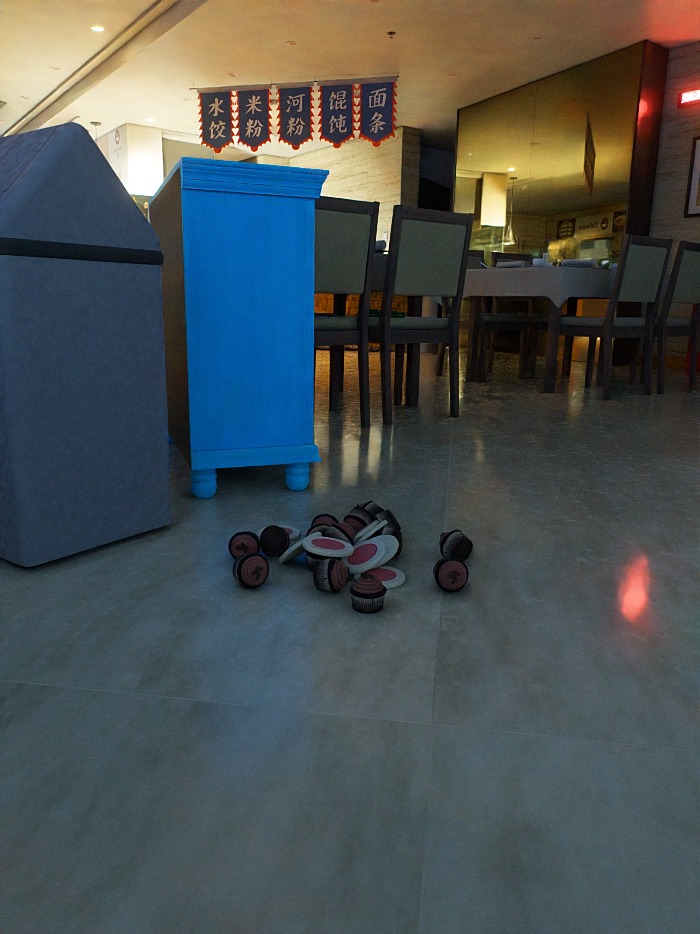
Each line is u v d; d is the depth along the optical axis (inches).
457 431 116.13
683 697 38.20
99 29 245.27
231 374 72.15
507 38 229.32
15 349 49.63
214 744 33.38
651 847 27.55
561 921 24.16
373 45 237.98
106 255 54.16
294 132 277.98
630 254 152.83
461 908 24.60
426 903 24.78
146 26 241.72
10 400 50.25
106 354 55.75
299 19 217.18
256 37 232.83
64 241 51.43
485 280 178.60
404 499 75.47
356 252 110.08
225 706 36.50
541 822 28.76
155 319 59.18
